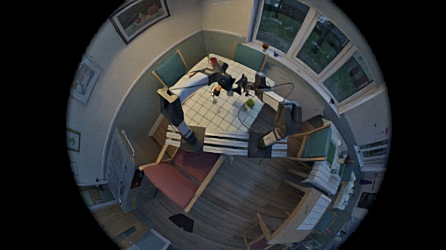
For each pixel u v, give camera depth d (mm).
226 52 1254
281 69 994
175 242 796
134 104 811
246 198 1247
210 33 971
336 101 755
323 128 746
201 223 1082
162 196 1176
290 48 737
